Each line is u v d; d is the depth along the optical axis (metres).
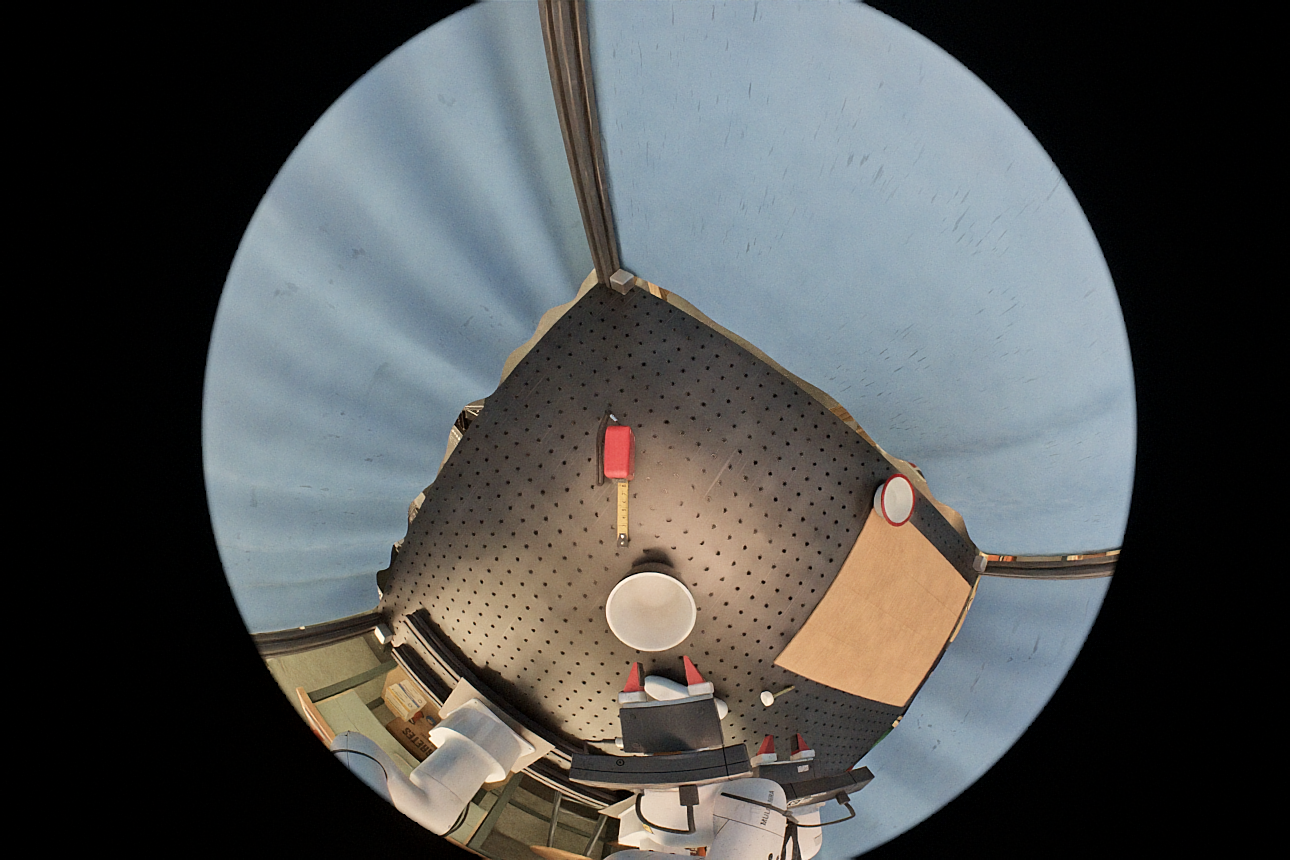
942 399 0.220
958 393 0.195
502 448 0.354
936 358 0.199
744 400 0.379
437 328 0.233
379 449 0.222
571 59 0.078
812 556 0.326
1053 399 0.079
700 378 0.385
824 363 0.331
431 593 0.289
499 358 0.369
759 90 0.095
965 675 0.163
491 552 0.316
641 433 0.364
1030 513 0.167
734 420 0.371
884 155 0.090
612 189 0.270
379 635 0.225
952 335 0.166
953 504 0.322
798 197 0.172
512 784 0.344
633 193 0.267
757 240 0.242
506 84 0.085
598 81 0.120
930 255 0.128
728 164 0.181
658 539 0.331
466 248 0.207
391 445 0.241
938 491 0.329
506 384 0.378
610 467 0.292
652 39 0.066
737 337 1.209
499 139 0.135
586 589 0.311
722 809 0.060
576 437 0.361
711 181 0.210
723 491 0.348
